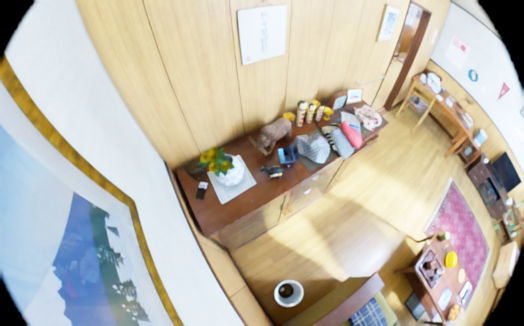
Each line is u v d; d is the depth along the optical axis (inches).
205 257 30.46
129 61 21.09
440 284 38.63
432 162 86.36
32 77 4.39
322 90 53.04
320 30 34.29
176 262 17.91
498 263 36.65
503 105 38.47
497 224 52.20
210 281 25.12
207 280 24.11
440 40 66.33
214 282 26.72
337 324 35.49
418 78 86.99
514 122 32.22
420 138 96.31
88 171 8.63
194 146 43.53
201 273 23.70
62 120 7.77
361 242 68.52
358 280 46.45
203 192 41.29
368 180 83.10
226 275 39.20
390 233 68.80
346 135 45.28
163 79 27.03
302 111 46.08
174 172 46.21
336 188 81.99
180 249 21.74
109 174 13.00
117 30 16.32
